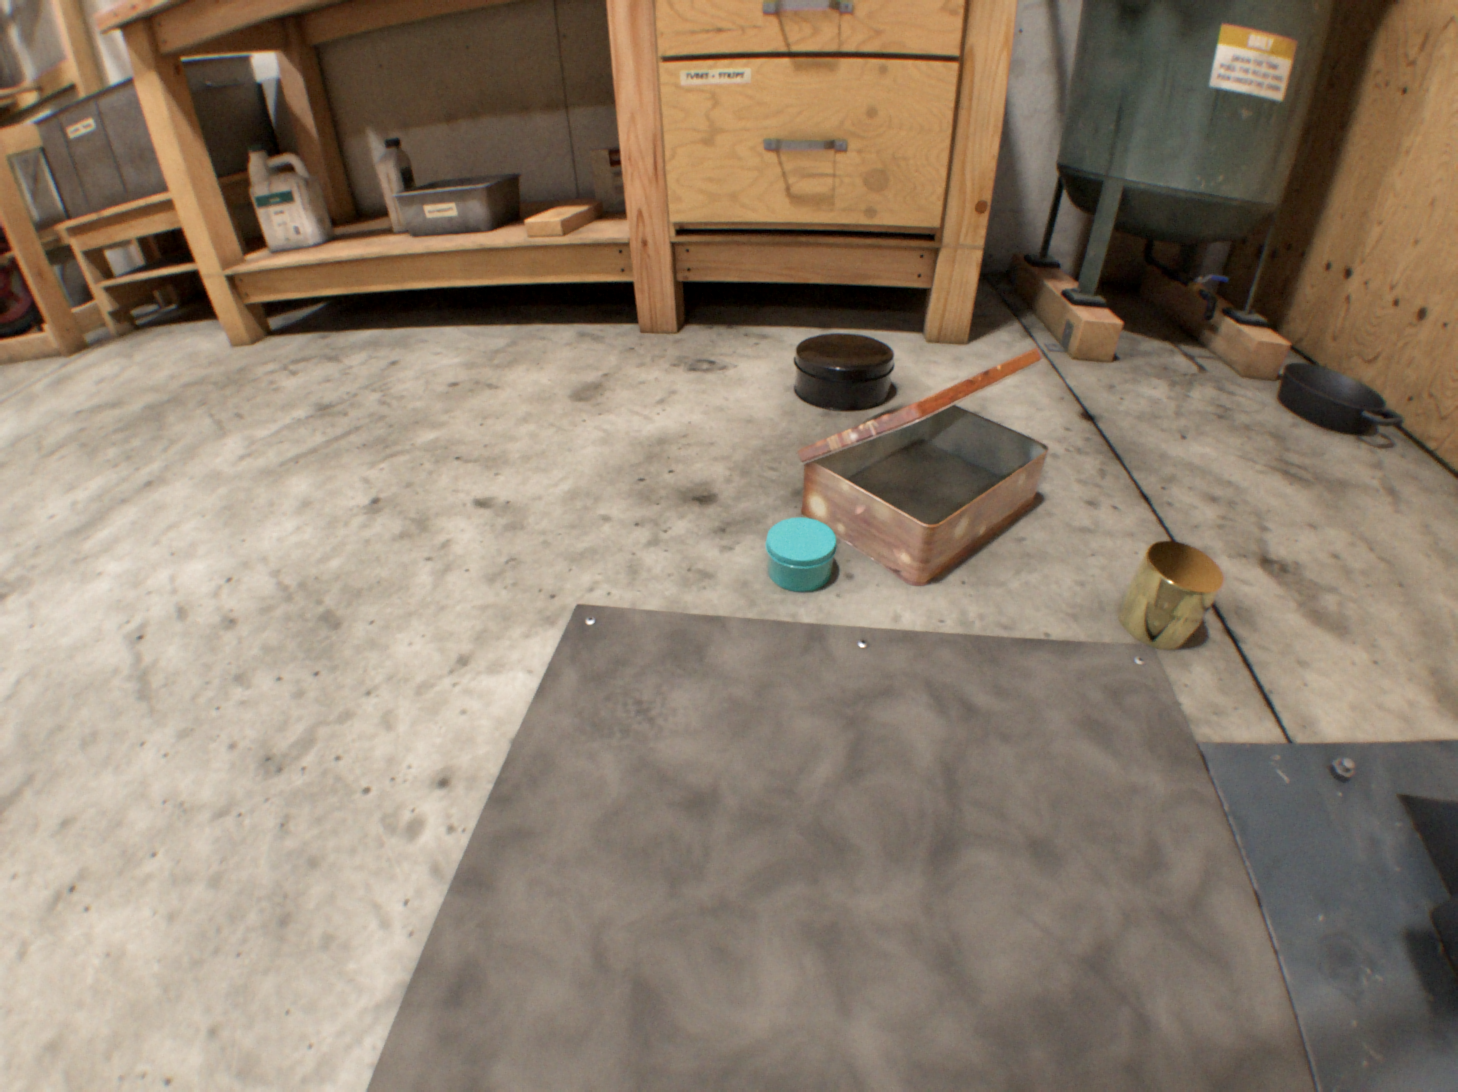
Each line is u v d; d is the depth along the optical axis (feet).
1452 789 1.352
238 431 3.433
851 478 2.721
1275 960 1.113
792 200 3.644
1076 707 1.731
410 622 2.108
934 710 1.749
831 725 1.722
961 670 1.863
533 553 2.406
